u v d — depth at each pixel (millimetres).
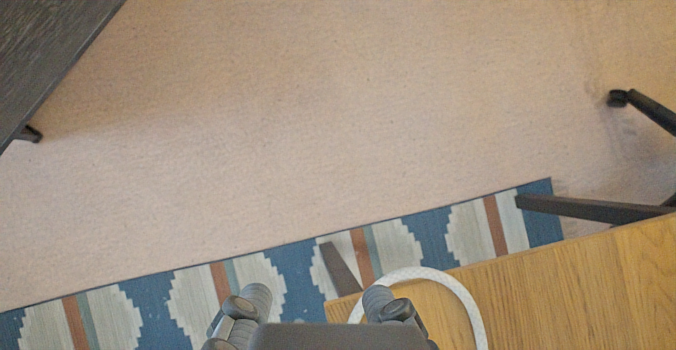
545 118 1477
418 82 1439
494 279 689
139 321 1367
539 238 1475
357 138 1424
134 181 1366
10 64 673
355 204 1426
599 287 704
